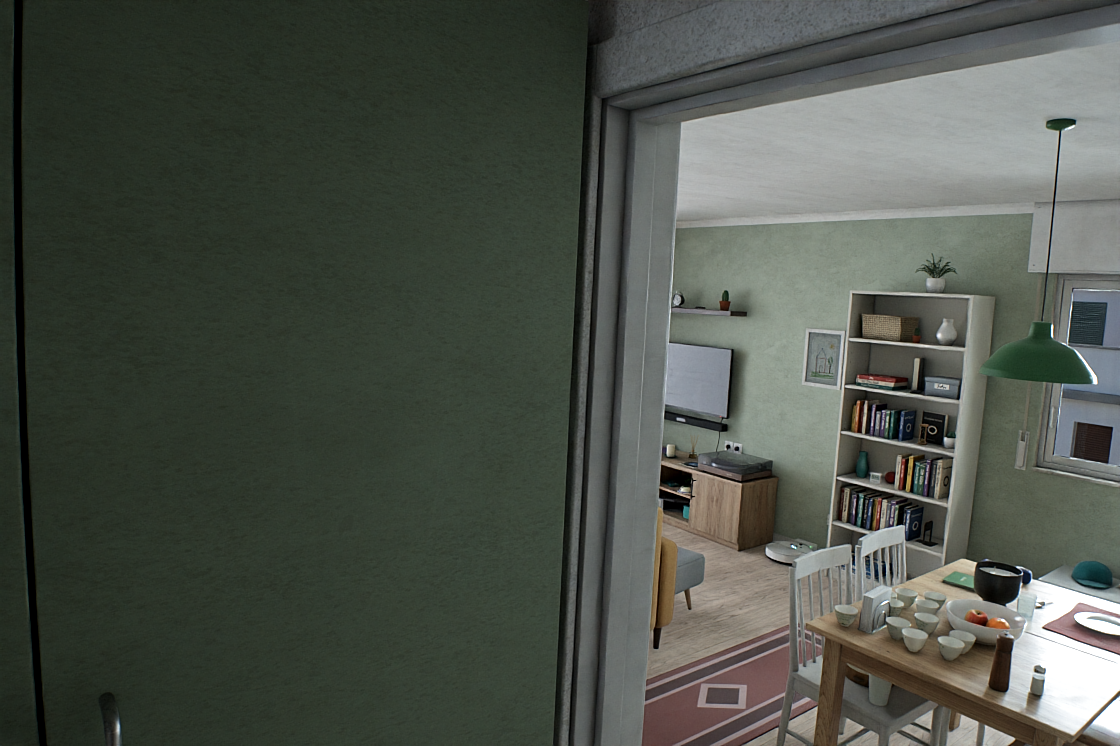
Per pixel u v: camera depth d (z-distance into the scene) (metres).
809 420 5.490
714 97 0.643
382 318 0.594
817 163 3.432
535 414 0.696
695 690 3.499
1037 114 2.336
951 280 4.623
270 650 0.569
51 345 0.460
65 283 0.460
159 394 0.502
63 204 0.455
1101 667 2.277
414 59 0.584
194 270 0.506
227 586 0.544
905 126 2.623
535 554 0.716
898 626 2.422
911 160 3.223
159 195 0.487
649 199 0.743
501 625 0.701
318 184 0.551
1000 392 4.406
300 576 0.577
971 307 4.224
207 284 0.512
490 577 0.687
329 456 0.580
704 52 0.596
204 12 0.489
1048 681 2.184
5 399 0.448
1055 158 2.972
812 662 2.885
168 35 0.478
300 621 0.581
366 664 0.620
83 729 0.494
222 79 0.502
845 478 4.918
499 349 0.664
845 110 2.460
